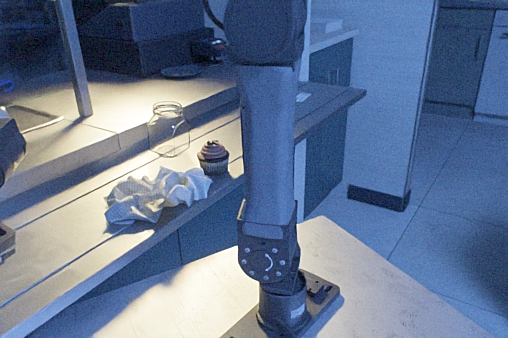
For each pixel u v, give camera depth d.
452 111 3.549
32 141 0.883
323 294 0.598
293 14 0.358
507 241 2.038
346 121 2.247
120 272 1.039
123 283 1.057
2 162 0.459
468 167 2.752
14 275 0.588
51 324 0.574
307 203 2.060
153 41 1.338
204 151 0.826
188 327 0.563
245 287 0.630
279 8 0.357
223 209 1.361
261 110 0.419
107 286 1.013
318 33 1.918
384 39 1.992
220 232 1.377
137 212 0.691
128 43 1.315
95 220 0.709
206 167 0.829
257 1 0.359
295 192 1.715
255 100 0.415
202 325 0.566
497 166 2.755
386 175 2.258
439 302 0.593
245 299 0.607
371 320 0.566
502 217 2.223
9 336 0.499
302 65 1.511
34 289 0.561
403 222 2.205
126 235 0.667
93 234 0.672
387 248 2.012
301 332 0.540
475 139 3.163
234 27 0.374
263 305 0.539
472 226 2.157
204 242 1.314
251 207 0.472
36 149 0.844
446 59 3.361
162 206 0.688
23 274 0.589
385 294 0.609
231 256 0.696
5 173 0.464
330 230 0.755
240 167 0.876
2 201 0.738
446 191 2.482
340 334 0.547
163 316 0.582
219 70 1.410
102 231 0.679
